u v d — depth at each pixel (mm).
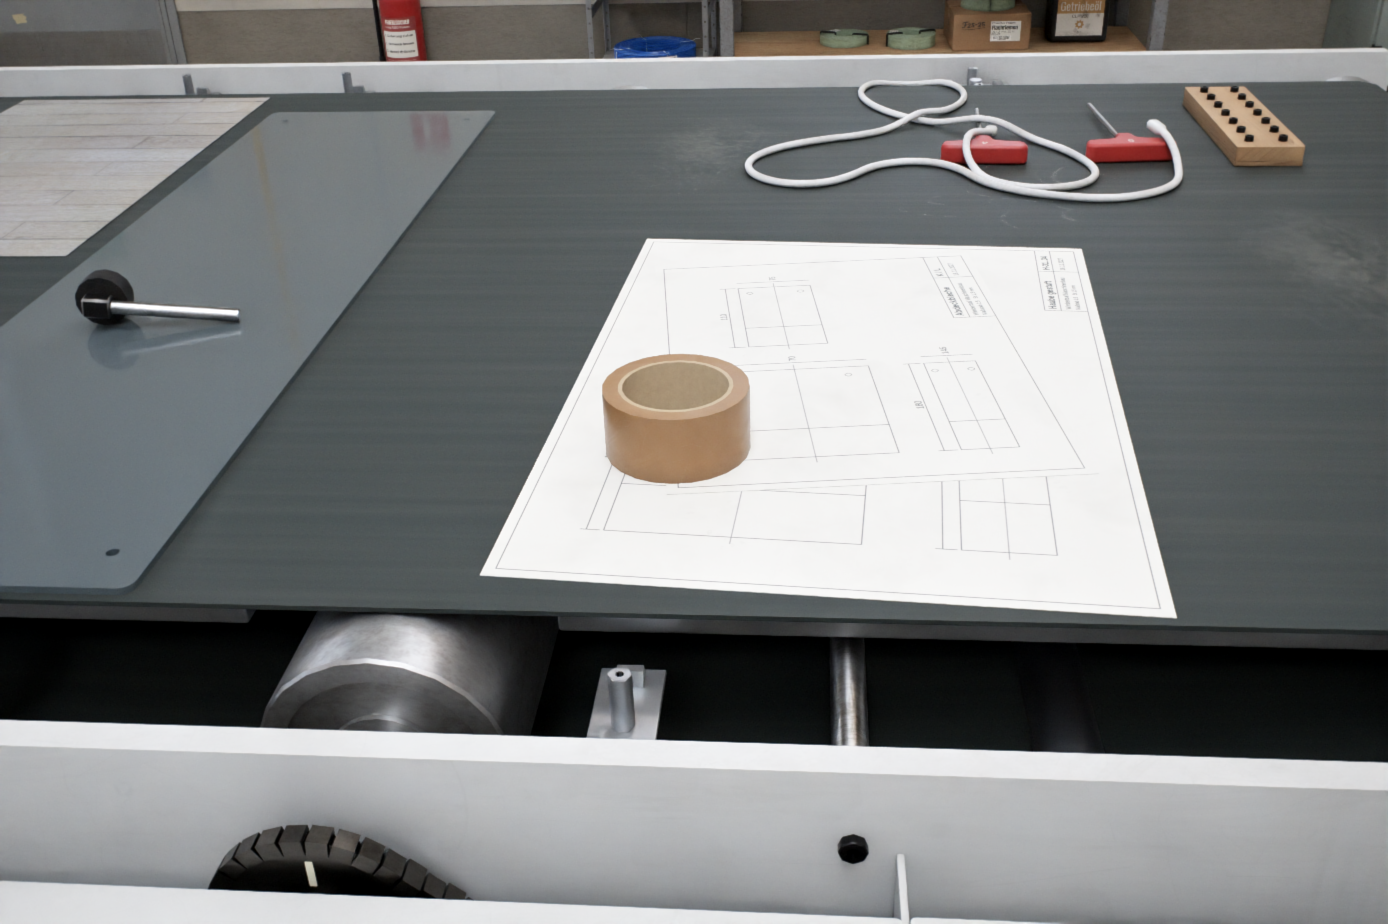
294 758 727
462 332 1192
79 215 1493
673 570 862
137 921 695
